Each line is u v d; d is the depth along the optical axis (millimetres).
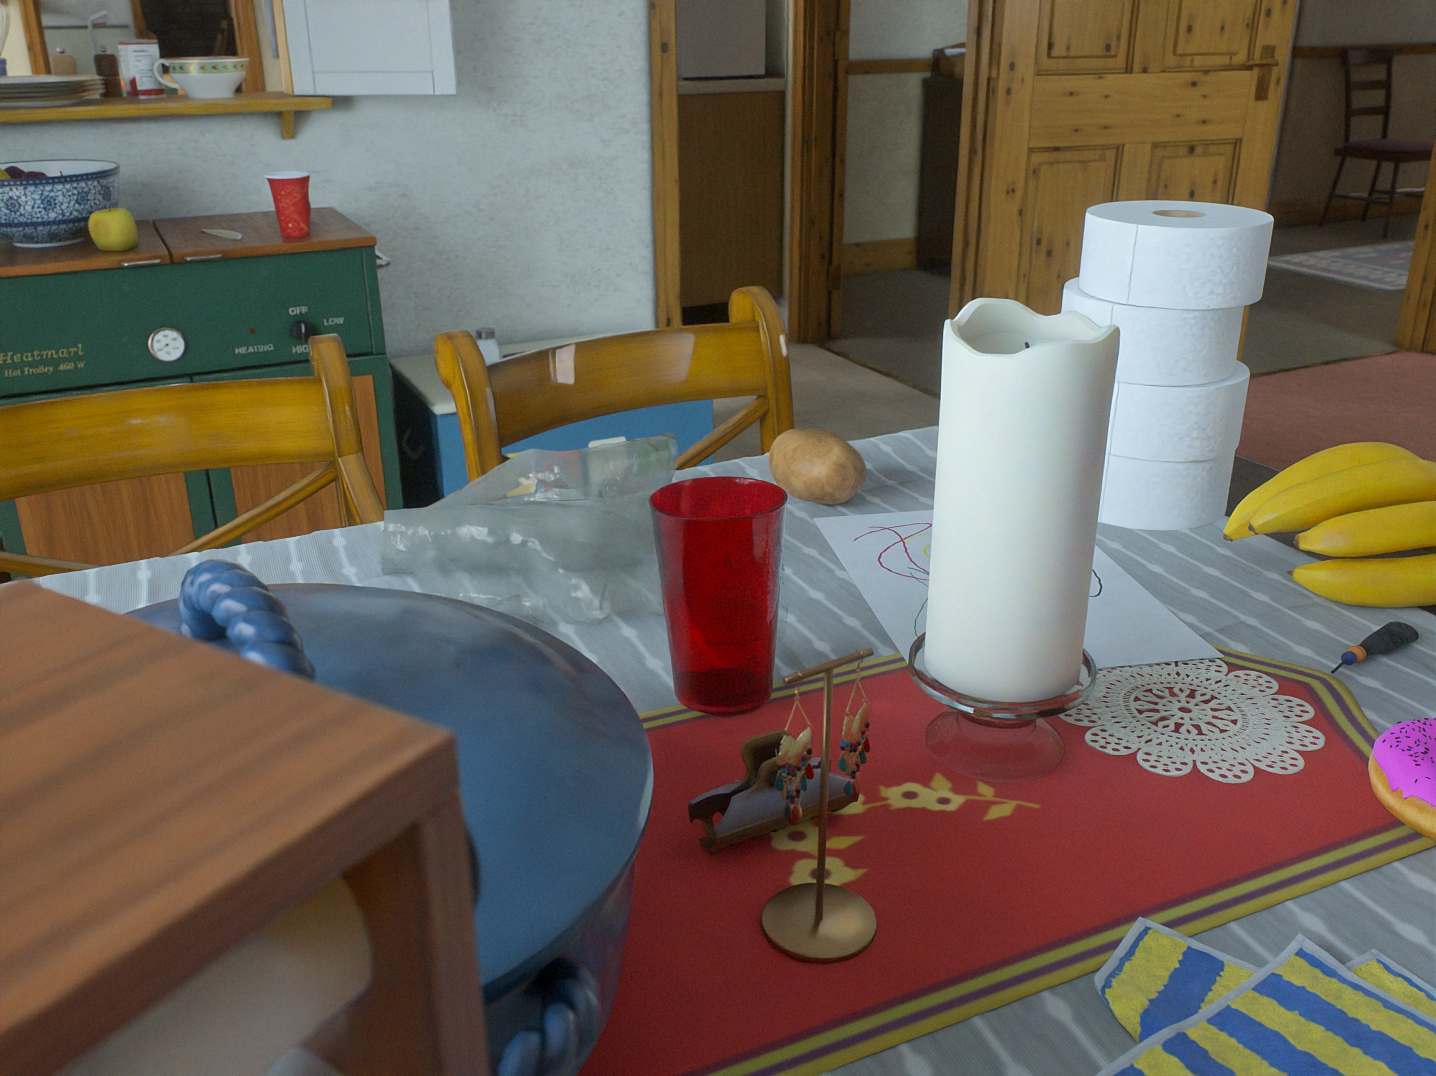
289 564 1016
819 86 4392
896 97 5668
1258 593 960
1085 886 645
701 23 4315
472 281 2962
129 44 2573
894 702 813
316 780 215
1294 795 717
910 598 955
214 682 246
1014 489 660
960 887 645
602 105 2956
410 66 2592
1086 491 670
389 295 2889
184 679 248
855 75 5543
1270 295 5437
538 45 2846
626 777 510
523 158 2917
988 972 589
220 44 11864
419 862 229
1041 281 3596
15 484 1219
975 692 711
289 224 2335
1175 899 635
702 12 4304
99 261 2171
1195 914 625
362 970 247
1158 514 1068
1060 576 681
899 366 4438
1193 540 1053
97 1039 176
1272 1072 525
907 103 5703
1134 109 3487
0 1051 163
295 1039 237
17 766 220
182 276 2247
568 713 530
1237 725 783
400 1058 254
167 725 232
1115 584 975
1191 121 3556
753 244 4664
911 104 5713
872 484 1178
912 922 621
